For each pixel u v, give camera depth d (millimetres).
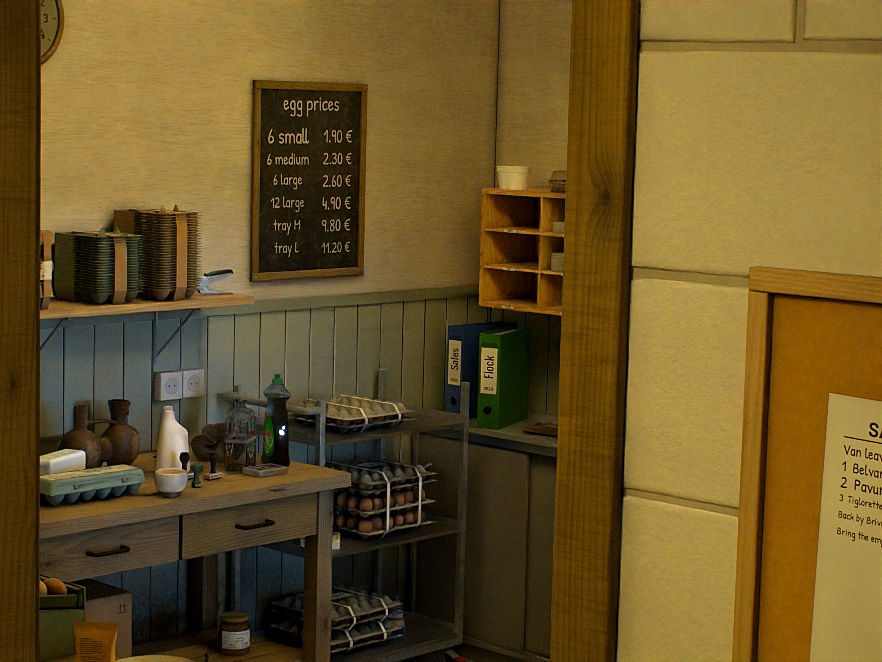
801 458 1611
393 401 6685
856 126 1565
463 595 6394
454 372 6673
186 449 5559
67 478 5107
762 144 1628
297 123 6225
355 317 6513
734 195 1650
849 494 1581
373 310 6570
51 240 5310
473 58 6808
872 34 1550
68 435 5491
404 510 6356
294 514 5557
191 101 5917
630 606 1758
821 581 1605
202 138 5963
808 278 1586
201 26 5917
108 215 5734
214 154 6003
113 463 5591
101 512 5038
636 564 1750
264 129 6126
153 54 5795
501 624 6502
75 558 5010
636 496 1748
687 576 1712
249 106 6086
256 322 6195
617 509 1750
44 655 3706
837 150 1579
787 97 1608
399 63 6546
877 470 1562
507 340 6511
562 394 1774
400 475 6234
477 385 6712
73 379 5698
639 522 1744
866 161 1561
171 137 5875
